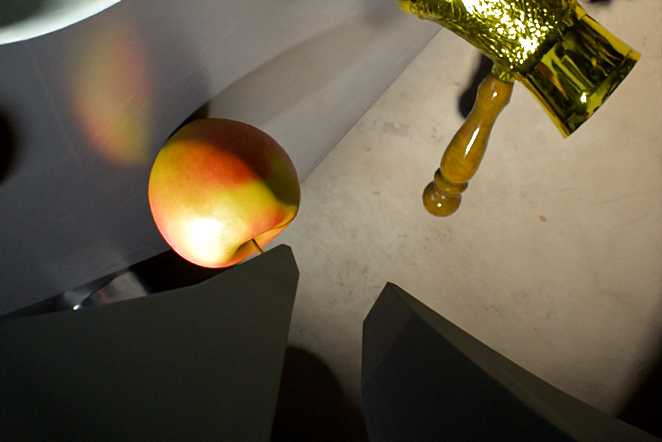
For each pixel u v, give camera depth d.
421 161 0.443
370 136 0.456
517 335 0.423
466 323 0.436
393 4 0.304
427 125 0.440
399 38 0.361
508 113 0.419
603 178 0.398
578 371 0.407
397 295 0.087
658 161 0.384
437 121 0.437
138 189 0.232
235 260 0.217
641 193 0.389
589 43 0.264
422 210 0.444
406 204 0.448
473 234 0.432
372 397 0.079
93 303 0.398
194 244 0.198
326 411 0.485
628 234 0.393
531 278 0.418
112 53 0.151
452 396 0.063
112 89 0.164
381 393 0.077
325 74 0.308
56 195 0.178
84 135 0.168
